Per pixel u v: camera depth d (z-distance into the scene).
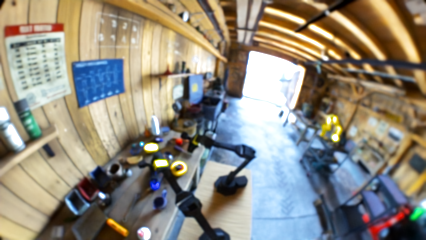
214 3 1.434
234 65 5.987
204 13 1.143
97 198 0.331
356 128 2.281
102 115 0.536
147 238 0.266
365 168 1.400
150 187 0.559
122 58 0.571
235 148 0.606
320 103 5.273
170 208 0.473
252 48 5.098
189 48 1.585
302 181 1.537
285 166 1.929
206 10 1.062
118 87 0.629
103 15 0.244
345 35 0.915
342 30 0.858
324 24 1.108
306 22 1.301
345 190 1.052
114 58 0.502
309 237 0.593
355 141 2.249
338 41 1.169
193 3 0.869
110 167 0.500
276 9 1.383
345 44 1.073
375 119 1.266
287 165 1.955
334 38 1.151
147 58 0.839
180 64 1.495
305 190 1.340
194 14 1.188
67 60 0.177
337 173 1.560
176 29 0.998
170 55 1.181
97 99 0.466
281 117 4.757
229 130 3.027
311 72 4.754
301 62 4.618
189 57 1.697
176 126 1.431
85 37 0.221
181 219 0.952
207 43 1.979
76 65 0.244
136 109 0.902
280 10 1.367
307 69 4.673
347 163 1.836
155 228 0.343
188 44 1.504
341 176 1.440
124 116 0.765
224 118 3.701
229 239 0.418
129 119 0.833
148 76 0.945
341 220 0.568
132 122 0.878
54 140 0.175
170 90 1.445
